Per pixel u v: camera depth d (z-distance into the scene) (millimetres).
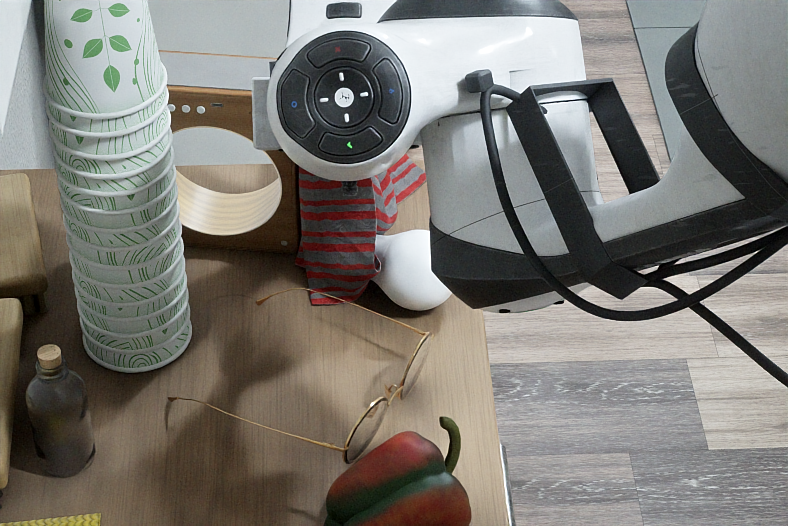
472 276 921
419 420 1180
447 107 892
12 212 1281
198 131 1932
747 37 743
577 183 923
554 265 893
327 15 1016
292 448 1159
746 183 781
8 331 1180
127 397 1194
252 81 1073
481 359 1226
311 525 1108
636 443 2384
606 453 2370
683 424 2413
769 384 2474
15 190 1300
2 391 1136
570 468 2348
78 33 1031
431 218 955
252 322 1253
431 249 954
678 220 820
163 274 1166
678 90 787
